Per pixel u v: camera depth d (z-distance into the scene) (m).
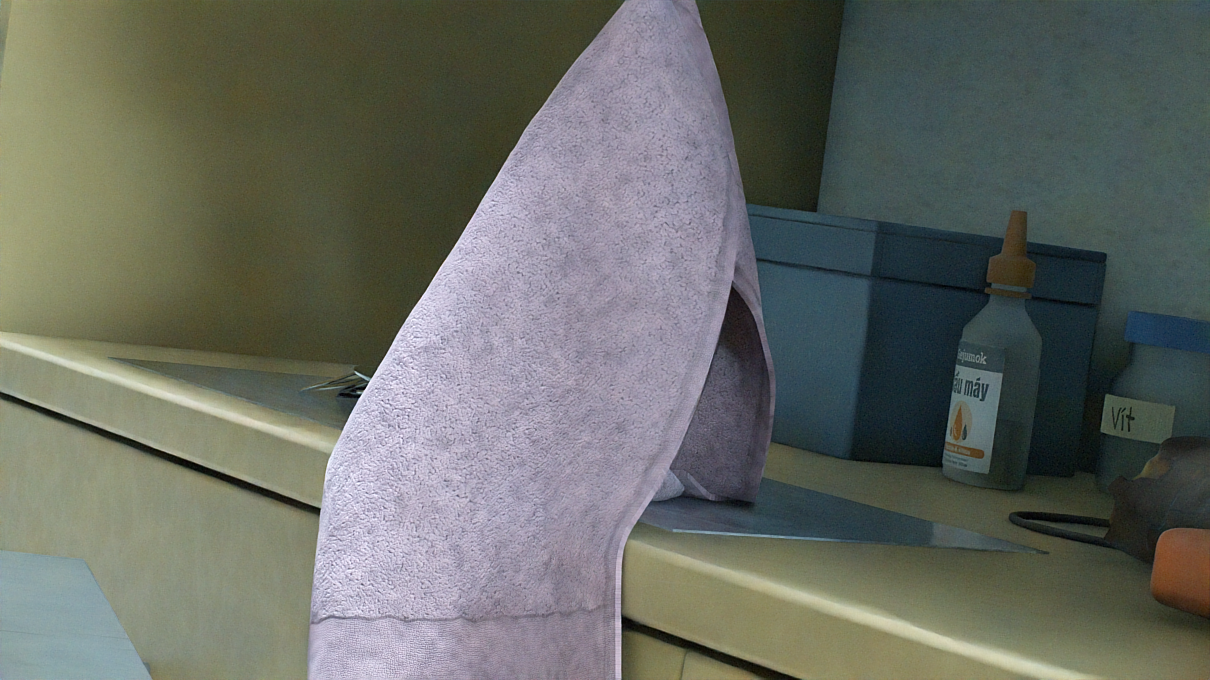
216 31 1.750
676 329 1.143
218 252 1.767
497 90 1.853
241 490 1.376
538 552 1.131
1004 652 0.917
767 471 1.458
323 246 1.803
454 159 1.843
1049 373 1.659
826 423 1.608
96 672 0.951
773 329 1.656
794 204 1.979
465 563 1.159
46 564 1.168
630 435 1.126
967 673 0.920
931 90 1.895
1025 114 1.815
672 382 1.132
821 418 1.612
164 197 1.745
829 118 1.986
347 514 1.176
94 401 1.520
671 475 1.225
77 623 1.040
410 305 1.839
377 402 1.184
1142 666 0.924
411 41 1.818
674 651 1.065
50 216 1.709
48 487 1.575
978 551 1.210
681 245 1.156
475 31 1.840
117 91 1.722
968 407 1.534
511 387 1.170
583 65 1.192
